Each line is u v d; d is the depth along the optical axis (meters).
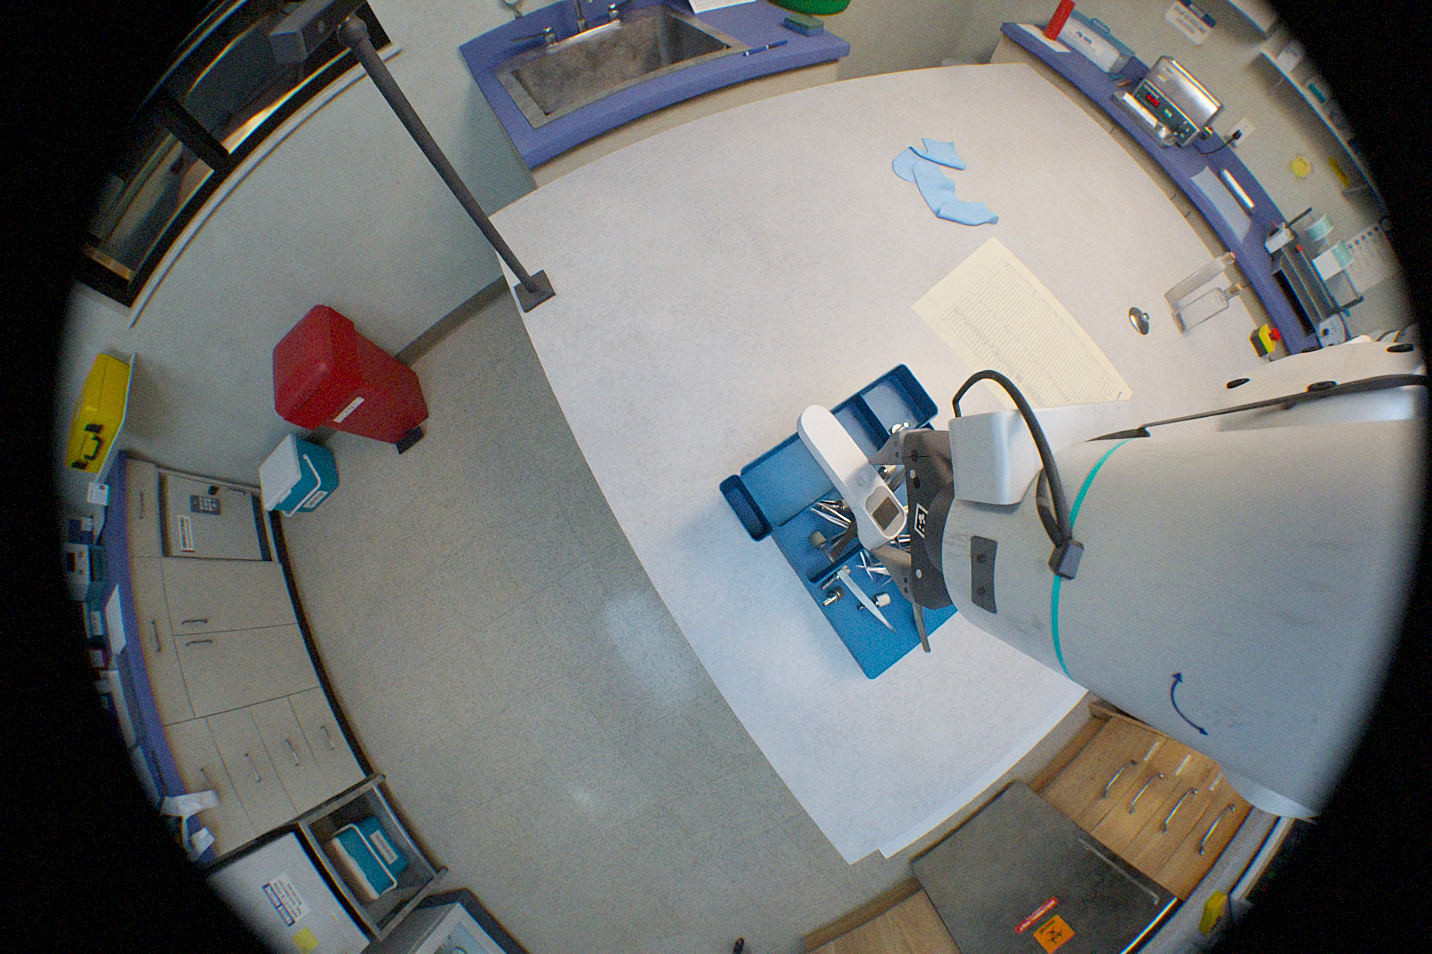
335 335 0.946
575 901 0.977
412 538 1.321
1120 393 0.573
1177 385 0.583
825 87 0.748
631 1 0.776
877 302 0.599
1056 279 0.627
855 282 0.607
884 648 0.477
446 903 0.829
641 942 0.931
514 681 1.211
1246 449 0.057
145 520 0.548
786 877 1.037
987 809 1.040
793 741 0.452
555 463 1.401
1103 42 0.786
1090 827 0.700
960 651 0.478
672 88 0.679
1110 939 0.328
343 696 1.137
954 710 0.458
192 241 0.452
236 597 0.857
